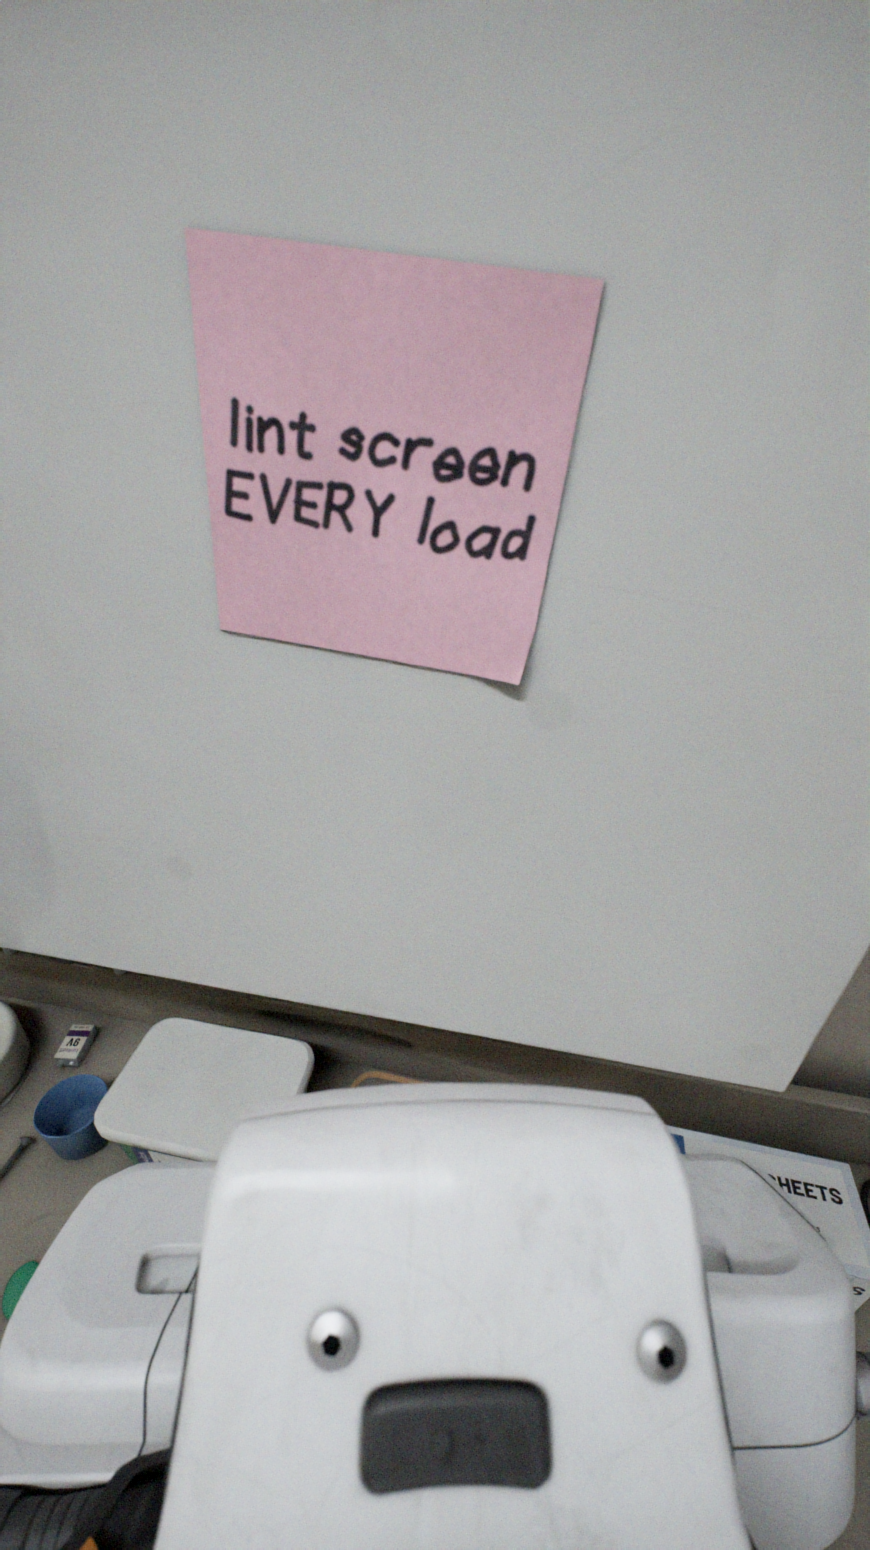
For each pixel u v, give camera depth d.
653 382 0.116
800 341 0.109
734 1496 0.073
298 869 0.198
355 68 0.101
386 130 0.104
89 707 0.179
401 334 0.118
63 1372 0.125
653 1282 0.078
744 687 0.143
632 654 0.143
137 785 0.191
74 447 0.141
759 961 0.185
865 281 0.103
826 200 0.099
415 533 0.136
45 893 0.227
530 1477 0.070
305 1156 0.082
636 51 0.095
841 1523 0.132
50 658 0.172
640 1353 0.075
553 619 0.142
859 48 0.091
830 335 0.108
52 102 0.110
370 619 0.149
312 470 0.133
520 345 0.115
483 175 0.105
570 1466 0.072
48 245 0.121
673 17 0.092
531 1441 0.071
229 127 0.107
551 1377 0.074
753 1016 0.197
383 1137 0.083
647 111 0.098
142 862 0.209
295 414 0.128
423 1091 0.093
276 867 0.199
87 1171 0.632
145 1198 0.176
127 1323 0.135
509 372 0.118
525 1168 0.081
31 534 0.153
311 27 0.099
